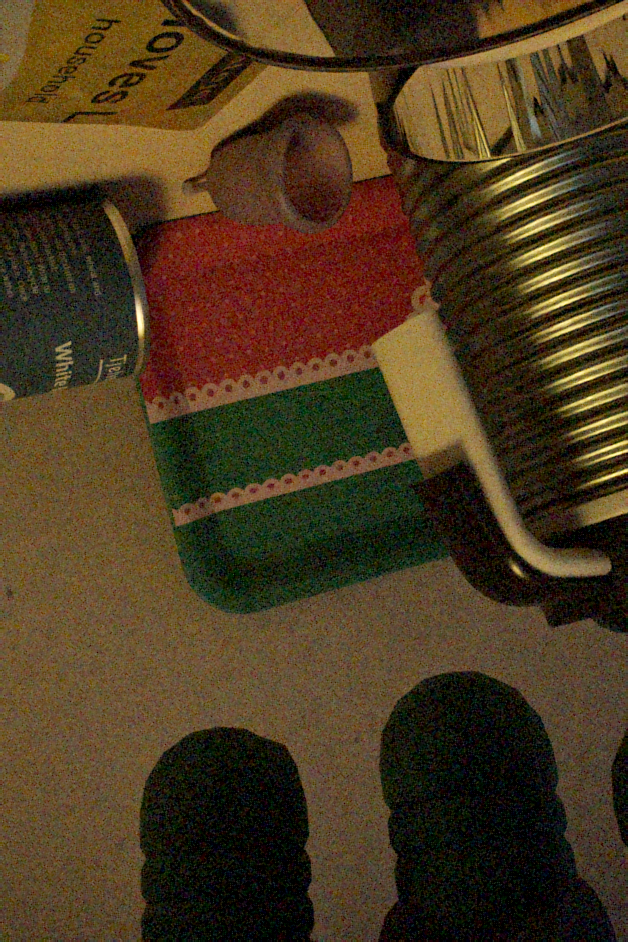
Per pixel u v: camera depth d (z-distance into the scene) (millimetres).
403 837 109
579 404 499
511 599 492
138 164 552
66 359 539
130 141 529
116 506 649
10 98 425
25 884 606
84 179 551
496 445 535
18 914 603
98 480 650
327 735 648
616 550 493
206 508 640
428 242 550
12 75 409
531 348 511
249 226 632
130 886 615
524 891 104
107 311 536
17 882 605
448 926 105
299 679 651
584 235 501
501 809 106
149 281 624
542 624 684
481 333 524
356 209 649
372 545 661
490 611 679
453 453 483
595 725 679
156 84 448
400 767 109
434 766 107
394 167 571
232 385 644
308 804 640
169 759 113
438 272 549
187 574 630
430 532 668
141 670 636
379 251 662
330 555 656
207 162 571
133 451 657
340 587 652
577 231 500
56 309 527
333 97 547
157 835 110
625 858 668
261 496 650
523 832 106
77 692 627
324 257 654
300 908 110
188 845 108
